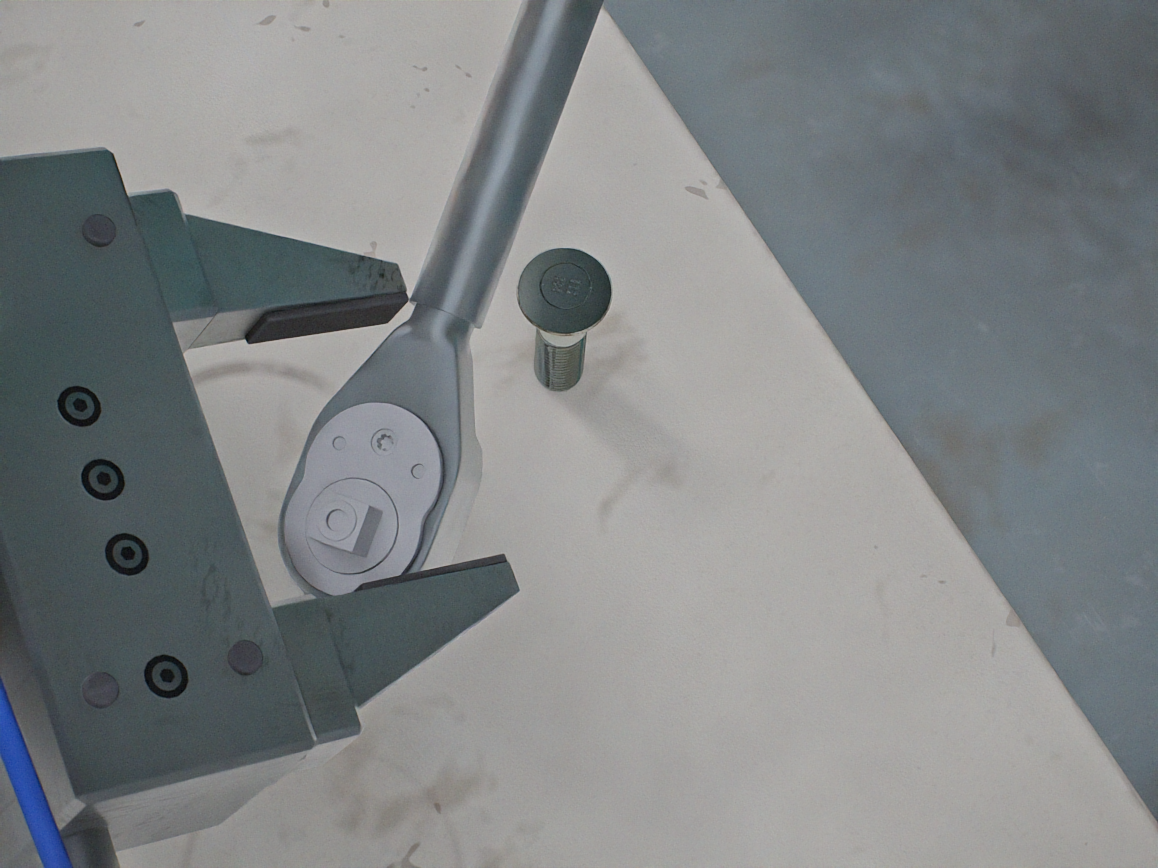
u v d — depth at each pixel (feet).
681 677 2.045
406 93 2.205
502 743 2.022
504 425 2.109
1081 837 2.014
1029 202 4.868
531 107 1.741
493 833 1.998
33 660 1.464
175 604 1.513
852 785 2.021
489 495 2.089
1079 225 4.856
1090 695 4.556
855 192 4.862
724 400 2.123
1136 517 4.669
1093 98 4.945
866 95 4.930
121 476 1.531
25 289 1.553
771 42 4.960
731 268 2.162
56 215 1.584
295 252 1.720
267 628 1.534
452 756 2.017
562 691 2.037
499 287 2.149
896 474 2.107
